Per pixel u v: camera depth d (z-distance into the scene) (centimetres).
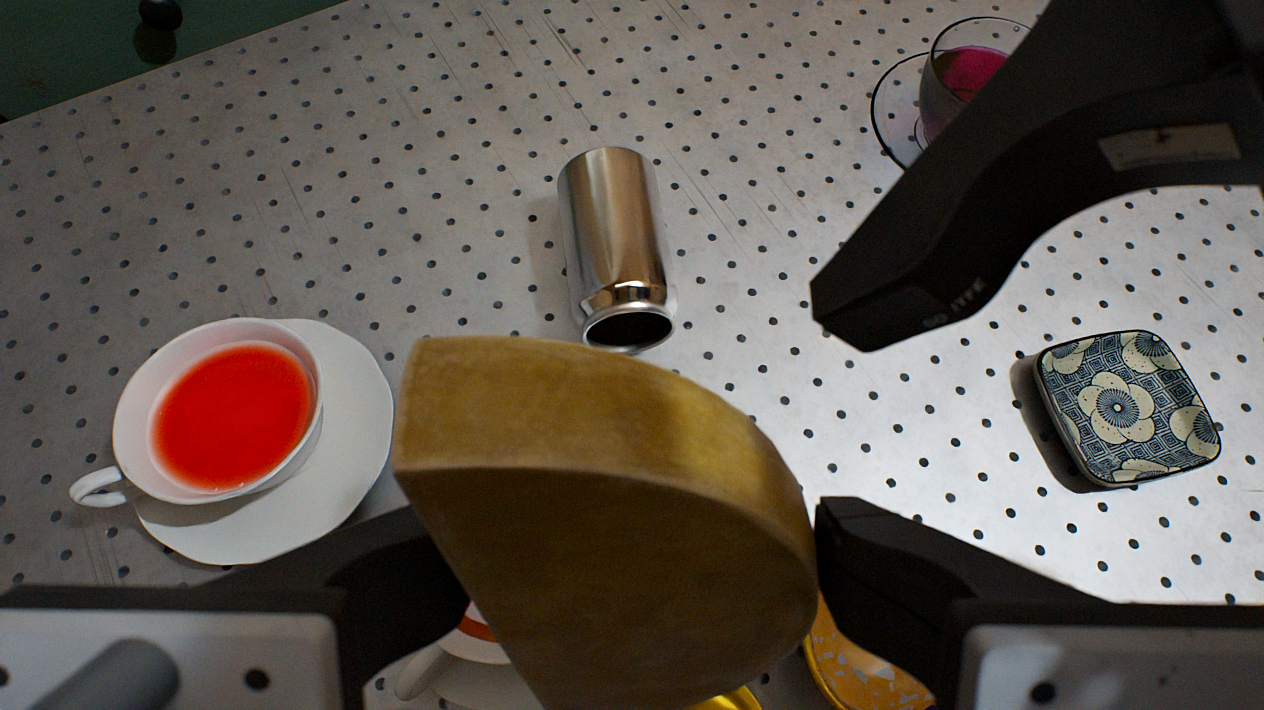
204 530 38.5
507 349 11.4
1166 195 50.9
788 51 55.6
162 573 38.8
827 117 53.0
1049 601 8.4
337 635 8.0
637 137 52.1
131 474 34.4
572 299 41.3
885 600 12.5
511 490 10.5
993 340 45.8
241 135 51.0
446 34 55.5
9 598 8.2
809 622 15.2
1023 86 10.5
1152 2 9.3
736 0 57.8
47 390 42.9
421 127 51.7
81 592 8.3
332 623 7.9
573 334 45.3
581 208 41.9
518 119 52.2
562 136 51.7
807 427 43.1
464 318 45.7
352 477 39.9
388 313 45.5
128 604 8.1
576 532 11.5
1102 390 43.6
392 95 52.9
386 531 12.7
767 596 13.9
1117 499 41.8
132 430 35.9
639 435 10.9
